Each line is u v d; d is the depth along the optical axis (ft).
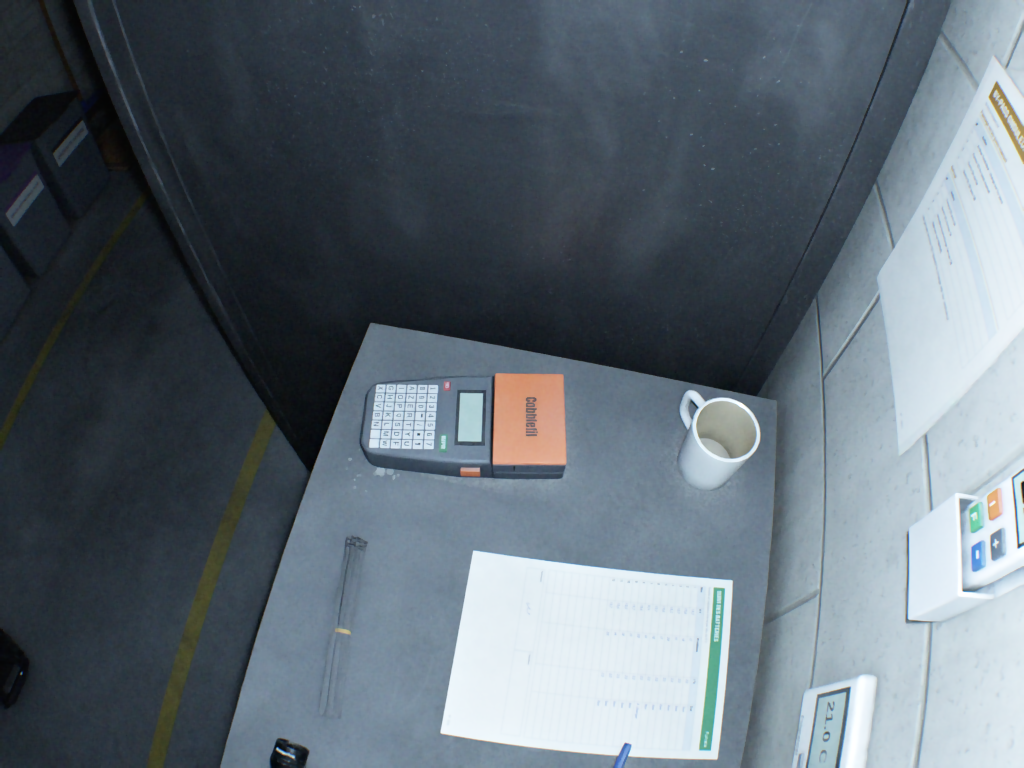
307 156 2.228
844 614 1.610
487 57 1.735
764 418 2.608
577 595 2.241
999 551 0.850
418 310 2.941
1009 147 1.018
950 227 1.329
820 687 1.497
